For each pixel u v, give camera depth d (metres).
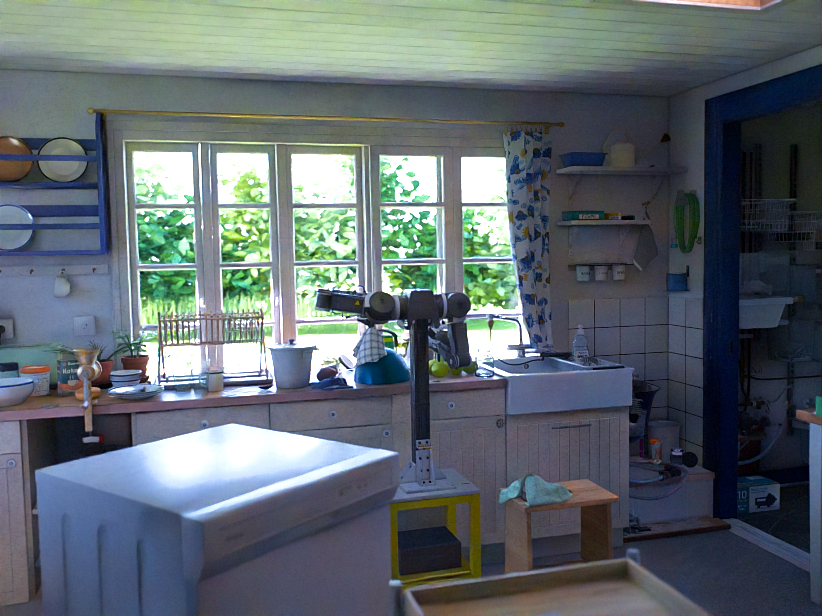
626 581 1.454
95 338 3.505
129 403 2.934
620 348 4.220
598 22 2.812
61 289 3.371
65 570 1.826
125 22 2.708
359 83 3.743
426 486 2.996
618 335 4.212
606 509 2.790
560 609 1.346
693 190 4.039
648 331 4.260
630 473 3.945
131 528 1.646
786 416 4.478
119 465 1.904
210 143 3.640
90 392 2.873
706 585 3.186
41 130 3.395
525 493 2.740
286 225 3.697
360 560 1.919
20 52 3.073
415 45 3.078
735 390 3.908
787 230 4.405
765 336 4.407
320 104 3.715
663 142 4.116
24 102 3.371
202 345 3.676
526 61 3.370
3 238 3.348
